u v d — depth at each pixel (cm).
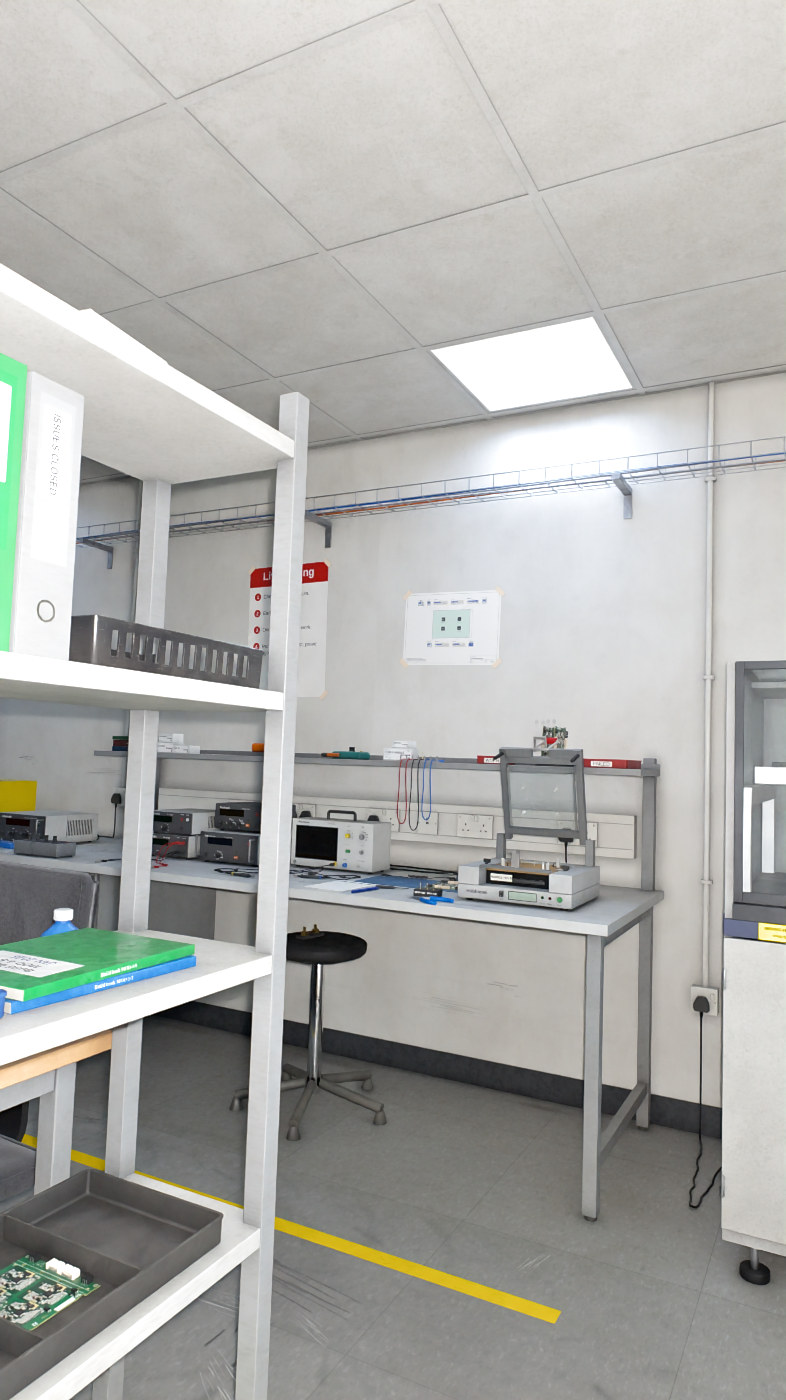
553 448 336.5
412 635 358.4
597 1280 207.8
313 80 178.0
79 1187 136.0
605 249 232.4
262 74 176.5
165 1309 111.5
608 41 165.9
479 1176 258.1
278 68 174.8
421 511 361.0
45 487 97.9
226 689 122.5
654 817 304.2
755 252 231.5
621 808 314.0
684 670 307.6
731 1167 209.5
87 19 164.7
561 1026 317.9
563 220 220.7
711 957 296.2
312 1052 304.9
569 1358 180.1
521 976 326.2
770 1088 206.9
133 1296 109.7
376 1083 329.4
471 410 341.6
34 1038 93.6
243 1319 129.6
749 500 301.9
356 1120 295.0
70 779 442.2
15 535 93.9
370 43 168.3
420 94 180.8
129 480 439.2
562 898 253.6
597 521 326.2
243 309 270.3
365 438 375.5
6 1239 123.2
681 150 194.4
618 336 279.2
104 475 438.2
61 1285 113.1
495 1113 305.0
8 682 96.0
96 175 209.7
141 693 107.9
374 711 363.9
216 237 233.1
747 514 301.9
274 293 260.4
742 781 215.0
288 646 135.7
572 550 329.8
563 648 328.5
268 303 266.2
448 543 354.1
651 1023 299.2
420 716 353.9
